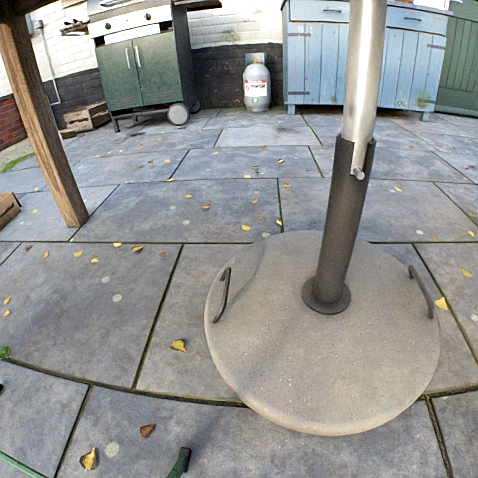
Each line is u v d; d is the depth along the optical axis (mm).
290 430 328
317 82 1687
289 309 435
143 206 884
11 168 1549
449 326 424
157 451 310
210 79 2155
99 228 793
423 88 1586
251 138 1431
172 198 913
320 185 920
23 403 353
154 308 530
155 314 519
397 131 1509
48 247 730
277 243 597
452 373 351
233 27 1871
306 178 971
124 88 1684
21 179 1316
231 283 508
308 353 371
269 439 320
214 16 1825
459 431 277
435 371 362
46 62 2060
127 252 686
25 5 427
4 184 1297
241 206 836
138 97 1723
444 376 351
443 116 2015
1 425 315
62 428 328
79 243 736
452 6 1508
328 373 344
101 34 1429
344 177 298
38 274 631
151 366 423
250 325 424
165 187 991
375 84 233
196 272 609
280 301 452
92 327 493
